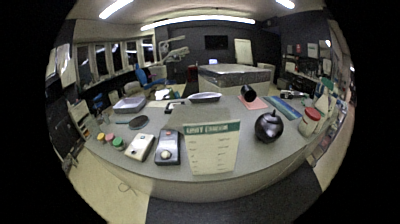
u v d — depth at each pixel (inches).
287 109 16.36
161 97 84.57
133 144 9.67
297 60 75.61
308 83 53.85
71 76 24.31
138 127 13.94
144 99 22.47
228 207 17.20
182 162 8.86
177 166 8.36
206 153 6.92
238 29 143.07
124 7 50.21
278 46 142.61
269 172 8.09
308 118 7.97
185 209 17.52
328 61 24.74
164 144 10.07
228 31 145.59
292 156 7.21
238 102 20.70
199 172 7.37
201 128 6.51
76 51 29.80
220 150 6.88
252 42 152.36
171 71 158.62
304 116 9.07
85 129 35.95
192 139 6.67
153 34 130.11
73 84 30.61
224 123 6.46
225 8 99.21
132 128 13.55
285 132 10.22
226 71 31.46
